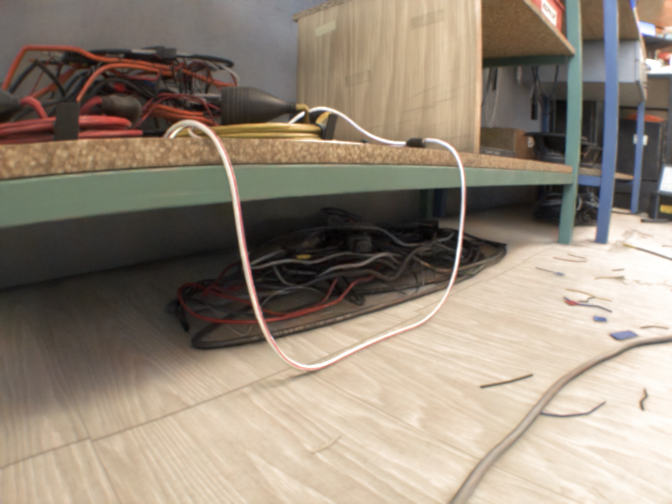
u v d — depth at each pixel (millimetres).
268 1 766
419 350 396
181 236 741
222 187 254
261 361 366
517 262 756
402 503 202
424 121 590
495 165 556
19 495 173
